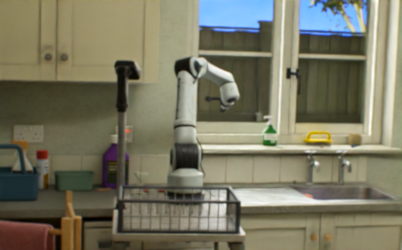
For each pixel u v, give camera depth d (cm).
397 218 378.3
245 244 361.7
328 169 428.9
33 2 352.5
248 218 359.7
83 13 358.4
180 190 321.6
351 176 432.7
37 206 340.1
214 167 412.9
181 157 321.1
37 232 256.7
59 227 397.6
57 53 357.1
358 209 370.4
